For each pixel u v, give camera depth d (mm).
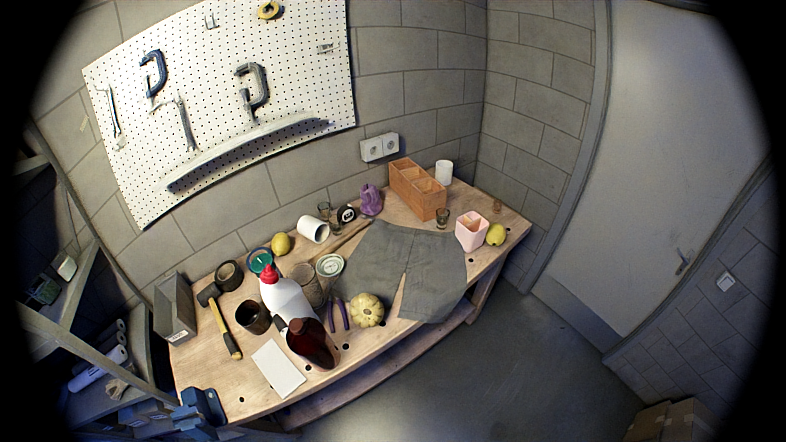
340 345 584
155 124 359
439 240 852
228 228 740
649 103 425
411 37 747
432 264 777
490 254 797
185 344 516
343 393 981
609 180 826
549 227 1229
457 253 806
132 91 225
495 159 1363
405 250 826
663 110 363
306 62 586
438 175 1090
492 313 1533
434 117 1072
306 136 740
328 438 942
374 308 585
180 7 180
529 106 1000
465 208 988
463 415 1037
